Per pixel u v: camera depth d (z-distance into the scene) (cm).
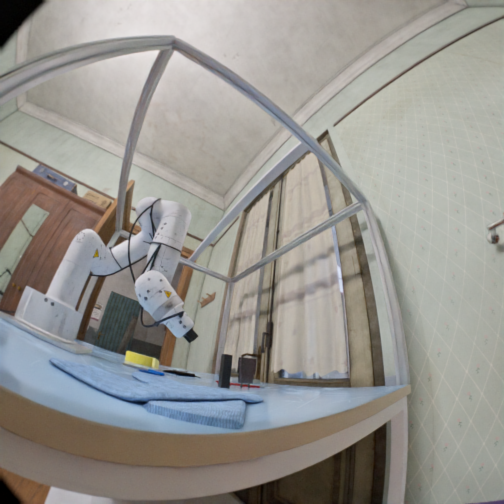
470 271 39.9
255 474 9.9
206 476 7.8
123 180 59.4
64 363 10.1
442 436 27.7
